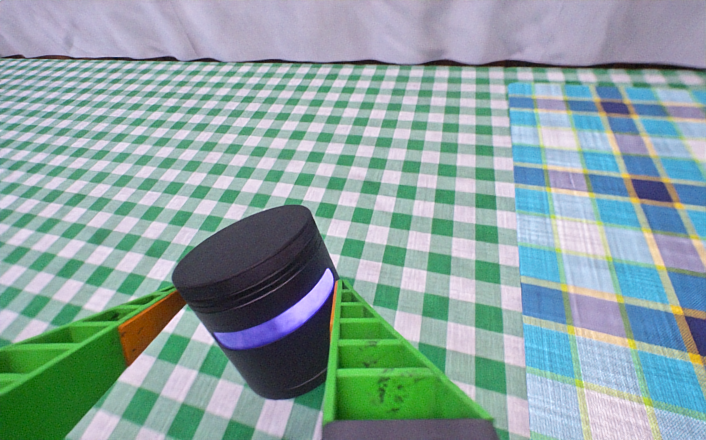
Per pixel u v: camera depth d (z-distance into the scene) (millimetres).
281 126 404
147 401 207
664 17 368
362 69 483
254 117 426
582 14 380
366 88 444
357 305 104
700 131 314
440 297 232
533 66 562
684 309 207
